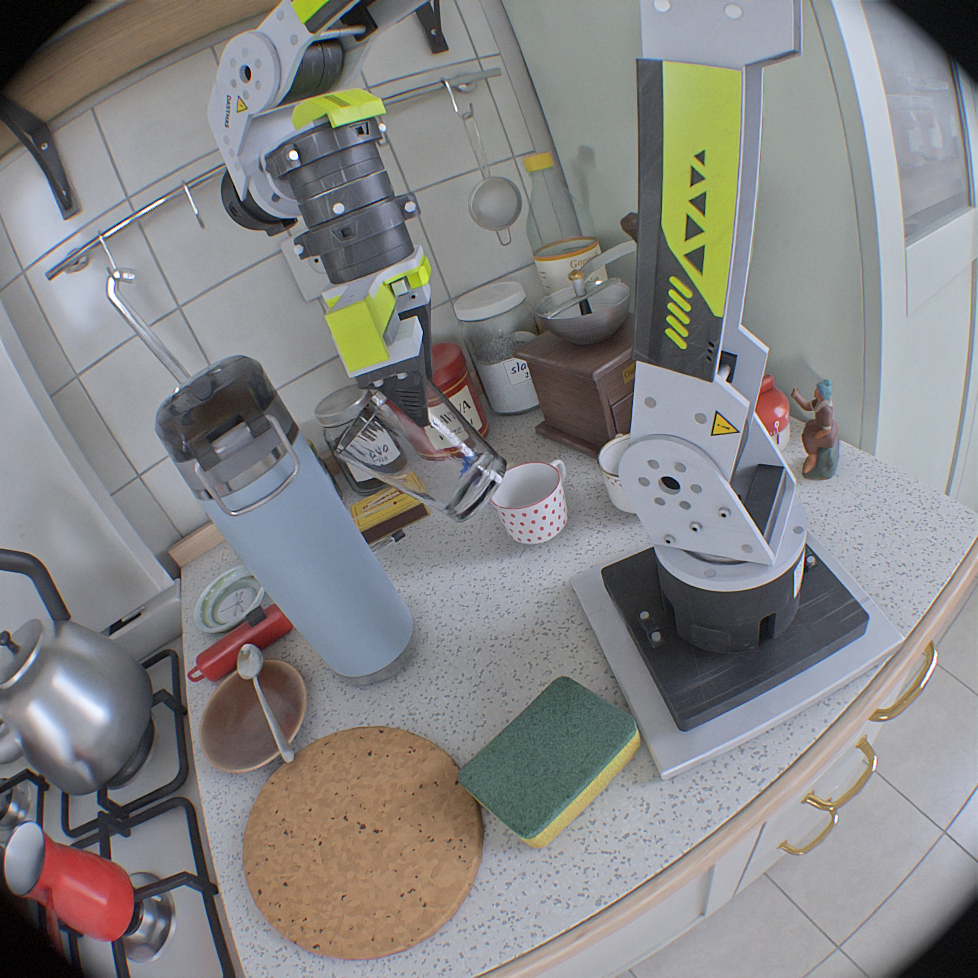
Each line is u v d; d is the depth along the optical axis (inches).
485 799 11.32
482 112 23.37
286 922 10.27
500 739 12.50
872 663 11.26
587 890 9.91
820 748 10.54
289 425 12.70
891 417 18.19
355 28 8.80
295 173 10.66
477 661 16.18
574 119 22.78
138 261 19.59
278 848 12.16
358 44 9.52
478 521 21.31
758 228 17.95
